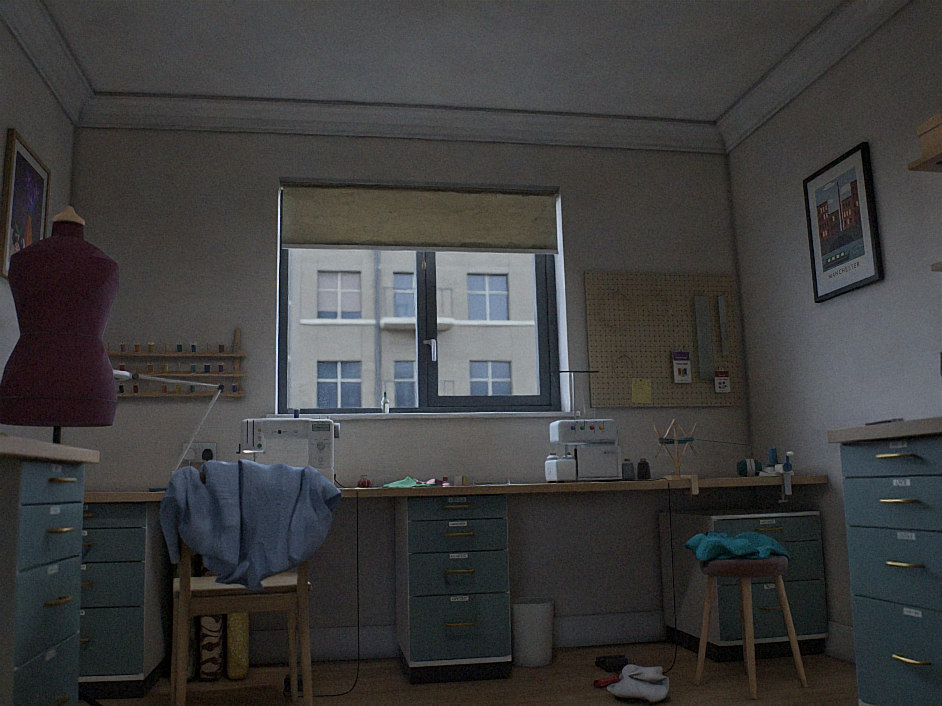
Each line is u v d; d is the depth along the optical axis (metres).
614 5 3.204
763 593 3.413
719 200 4.340
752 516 3.459
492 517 3.279
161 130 3.913
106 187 3.828
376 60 3.591
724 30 3.396
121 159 3.860
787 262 3.814
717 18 3.304
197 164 3.916
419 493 3.199
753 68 3.722
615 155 4.282
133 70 3.599
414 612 3.172
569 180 4.216
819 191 3.523
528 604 3.442
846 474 2.469
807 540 3.569
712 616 3.418
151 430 3.691
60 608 2.046
